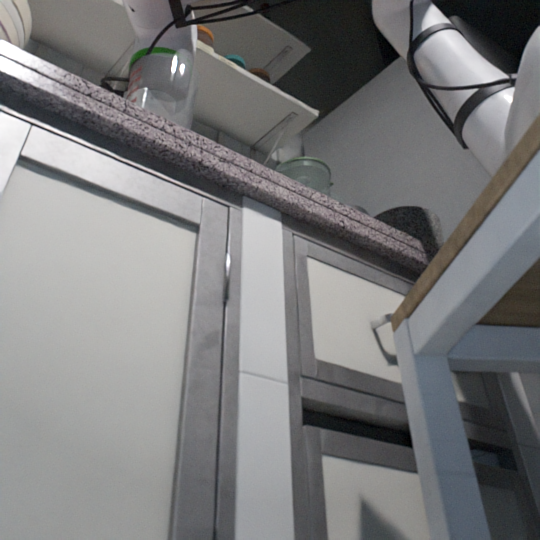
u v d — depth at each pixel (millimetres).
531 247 386
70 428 416
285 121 1539
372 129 1504
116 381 458
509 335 540
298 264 670
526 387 887
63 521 379
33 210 501
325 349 618
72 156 554
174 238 585
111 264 519
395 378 663
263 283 613
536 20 3736
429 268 491
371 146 1473
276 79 1832
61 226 510
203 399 489
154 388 475
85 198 544
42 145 539
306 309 633
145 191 588
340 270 717
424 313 493
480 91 783
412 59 911
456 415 472
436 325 469
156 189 599
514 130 658
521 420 770
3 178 493
